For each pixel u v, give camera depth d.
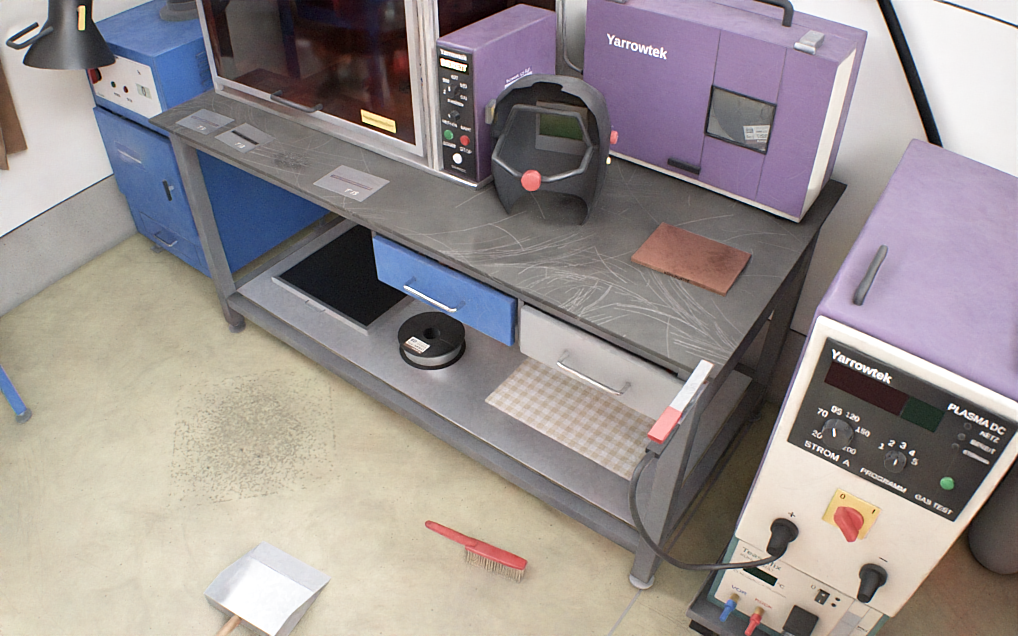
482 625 1.730
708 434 1.966
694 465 1.892
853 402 1.028
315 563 1.854
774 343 2.004
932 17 1.386
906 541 1.106
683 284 1.401
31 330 2.529
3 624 1.652
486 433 1.977
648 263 1.434
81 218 2.743
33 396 2.278
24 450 2.102
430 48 1.492
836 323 0.992
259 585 1.799
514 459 2.115
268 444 2.151
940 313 0.992
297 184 1.683
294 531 1.926
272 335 2.510
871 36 1.496
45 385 2.318
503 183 1.575
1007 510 1.667
